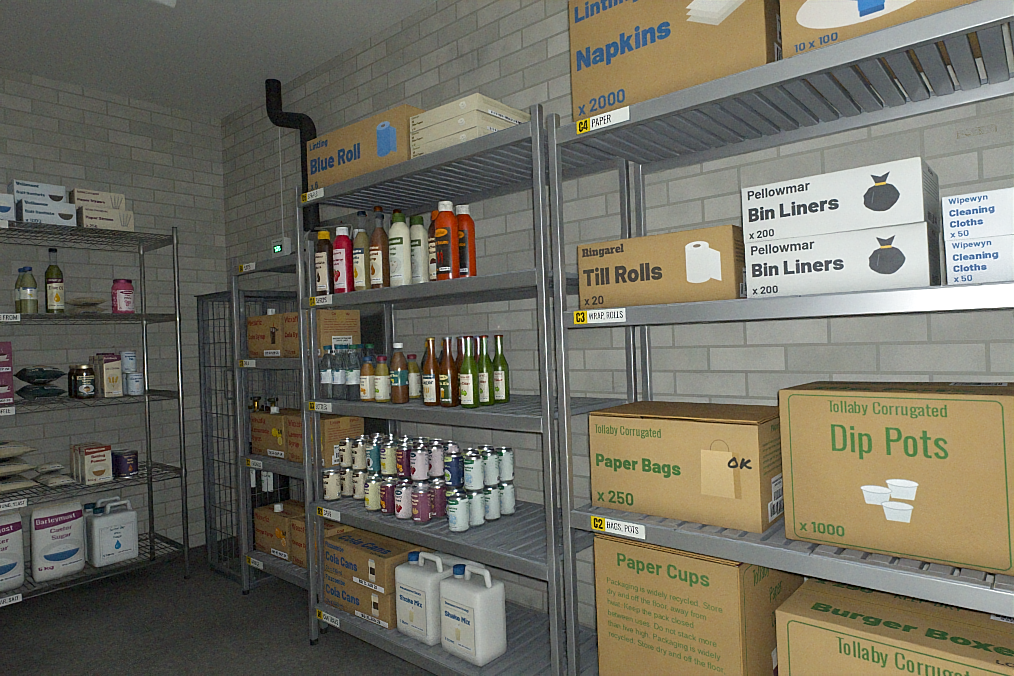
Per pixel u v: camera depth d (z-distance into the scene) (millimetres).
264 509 2998
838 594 1442
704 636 1416
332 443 2644
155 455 3590
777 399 1783
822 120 1617
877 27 1199
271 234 3566
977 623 1279
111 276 3448
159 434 3609
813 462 1318
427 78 2695
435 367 2058
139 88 3422
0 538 2689
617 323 1538
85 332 3347
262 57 3109
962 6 1082
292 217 3418
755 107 1502
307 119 3166
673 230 1977
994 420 1128
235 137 3814
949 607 1356
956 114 1499
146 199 3594
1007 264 1080
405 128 2104
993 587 1075
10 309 3108
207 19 2730
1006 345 1449
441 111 1977
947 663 1169
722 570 1386
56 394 2869
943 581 1118
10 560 2712
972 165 1482
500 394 2056
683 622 1449
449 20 2601
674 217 1973
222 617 2749
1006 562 1119
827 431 1300
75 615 2828
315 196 2371
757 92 1435
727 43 1388
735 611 1369
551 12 2263
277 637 2542
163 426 3627
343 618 2329
